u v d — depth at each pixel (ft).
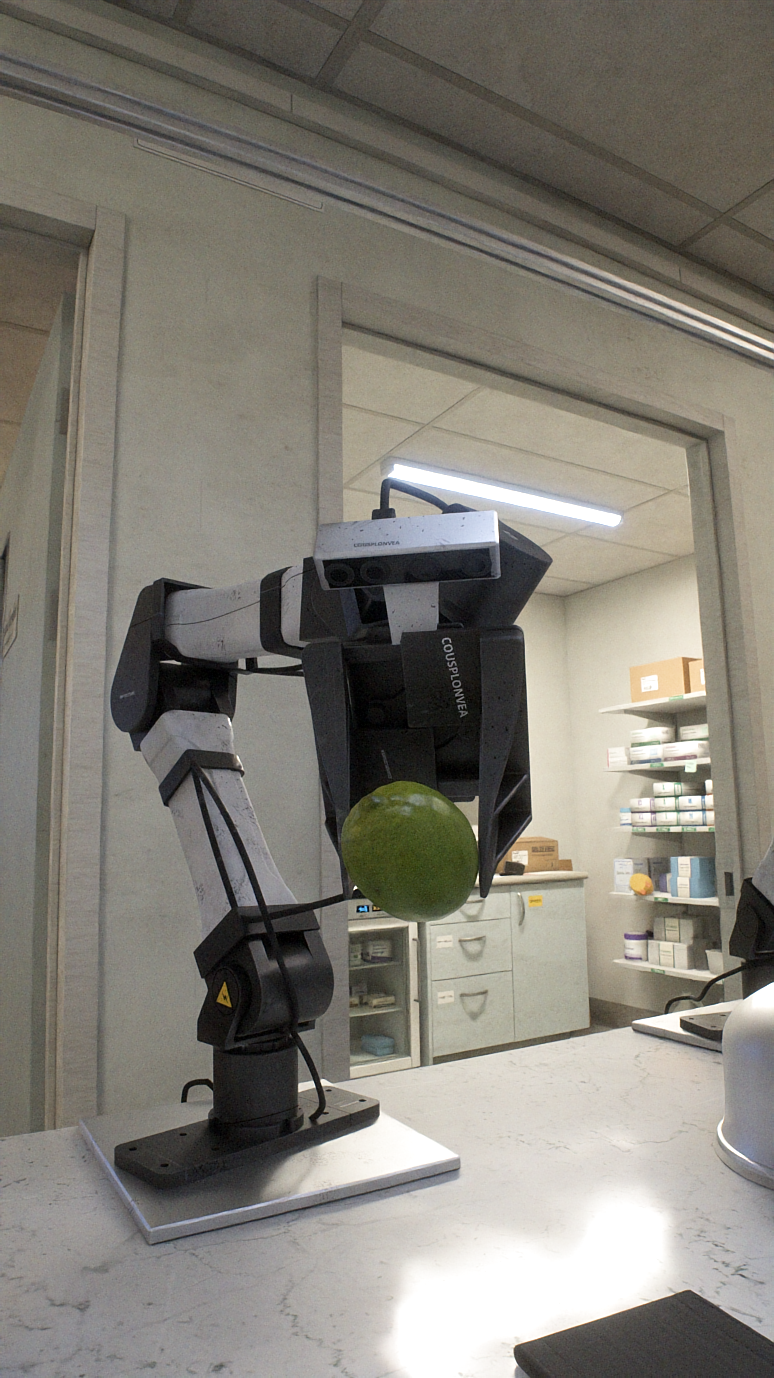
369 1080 2.571
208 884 2.111
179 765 2.227
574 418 9.381
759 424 6.758
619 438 9.892
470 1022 12.374
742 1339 1.157
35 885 4.085
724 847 6.242
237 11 4.433
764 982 2.919
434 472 10.605
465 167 5.491
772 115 5.156
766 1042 1.802
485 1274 1.427
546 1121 2.178
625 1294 1.345
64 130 4.114
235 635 2.133
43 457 4.754
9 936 4.892
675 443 6.674
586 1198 1.715
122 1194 1.722
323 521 4.535
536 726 16.256
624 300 3.586
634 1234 1.550
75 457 4.066
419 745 1.457
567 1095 2.383
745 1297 1.315
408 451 10.185
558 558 14.518
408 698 1.429
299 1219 1.650
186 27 4.506
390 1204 1.713
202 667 2.517
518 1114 2.238
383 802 1.175
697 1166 1.851
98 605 3.871
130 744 3.885
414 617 1.413
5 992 4.964
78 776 3.723
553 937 13.363
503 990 12.745
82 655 3.804
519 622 16.400
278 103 4.701
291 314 4.644
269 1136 1.920
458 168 5.343
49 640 4.278
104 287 4.088
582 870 16.171
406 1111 2.284
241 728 4.169
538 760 16.166
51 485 4.387
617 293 3.553
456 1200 1.725
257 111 4.719
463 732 1.459
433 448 10.112
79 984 3.602
